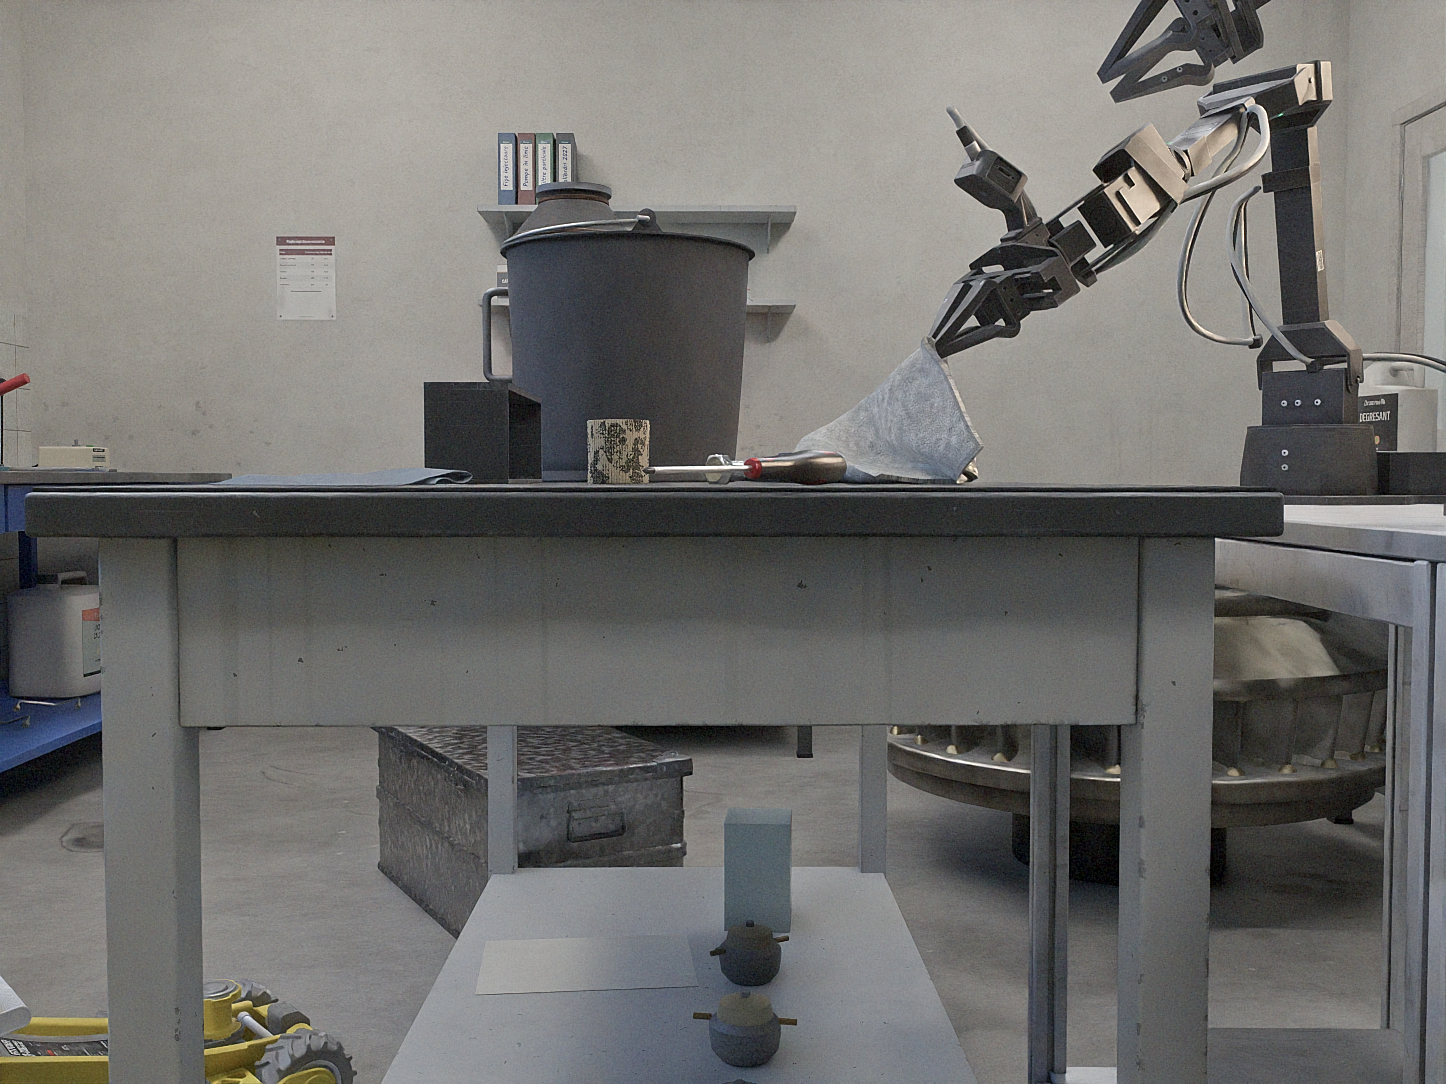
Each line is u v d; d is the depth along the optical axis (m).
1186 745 0.850
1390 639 1.687
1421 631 0.722
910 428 1.140
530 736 2.826
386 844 3.041
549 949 1.980
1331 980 2.404
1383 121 4.662
